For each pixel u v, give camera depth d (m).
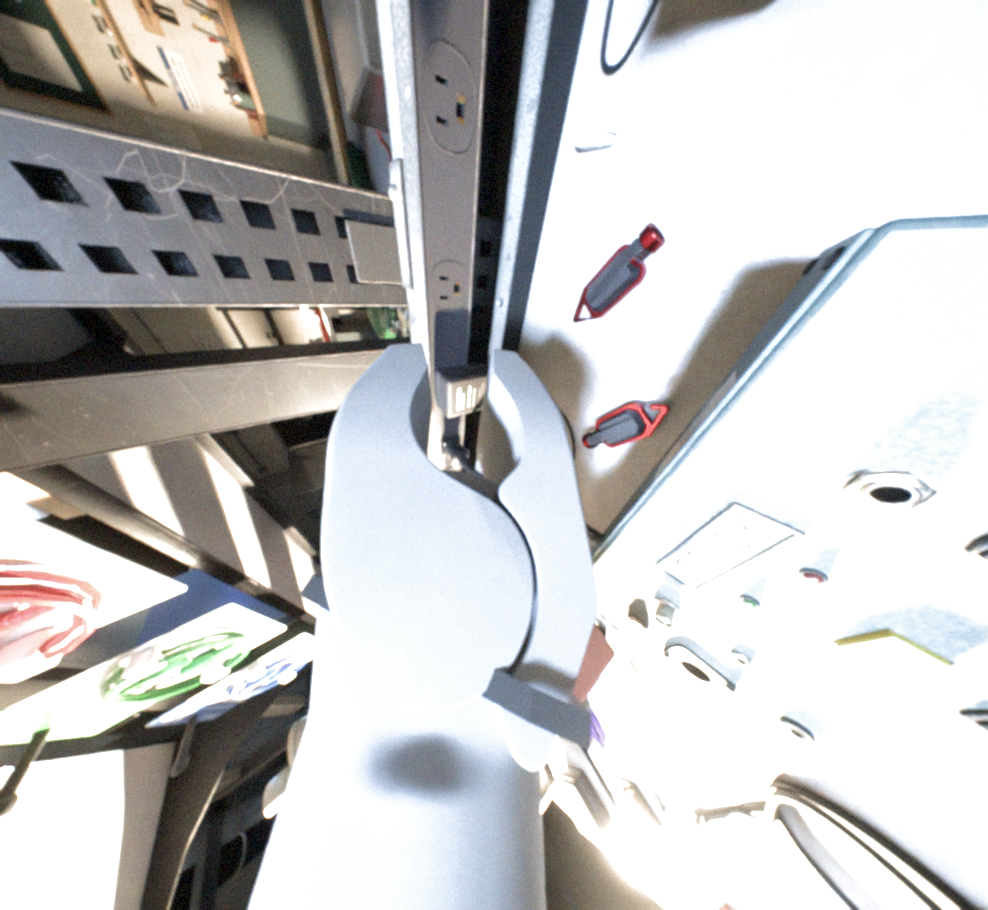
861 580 0.083
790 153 0.104
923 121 0.082
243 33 1.433
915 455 0.066
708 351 0.146
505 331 0.257
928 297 0.056
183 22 1.577
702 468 0.103
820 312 0.067
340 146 0.473
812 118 0.098
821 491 0.081
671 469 0.114
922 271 0.056
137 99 1.638
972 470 0.061
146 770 0.369
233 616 0.273
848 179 0.095
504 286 0.235
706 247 0.133
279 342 2.601
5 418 0.168
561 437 0.071
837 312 0.066
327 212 0.151
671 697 0.251
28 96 1.465
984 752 0.079
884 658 0.085
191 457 0.410
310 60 1.601
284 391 0.254
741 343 0.133
